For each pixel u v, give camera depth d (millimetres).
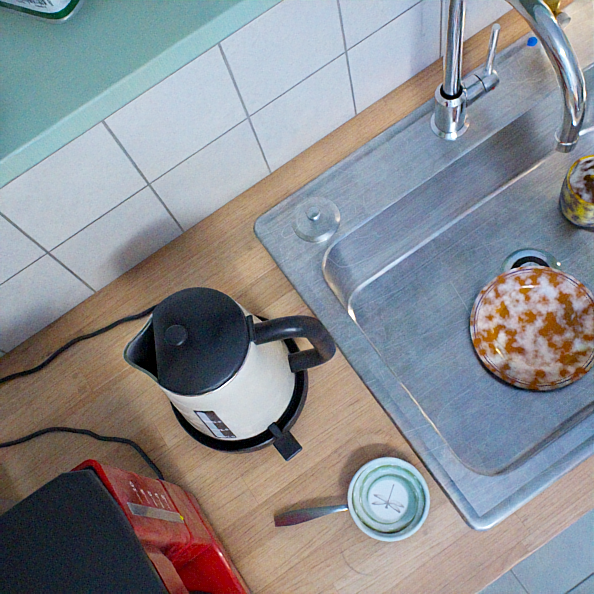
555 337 1140
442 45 1112
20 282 977
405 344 1178
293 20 882
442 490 937
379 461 936
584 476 917
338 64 1001
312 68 975
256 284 1065
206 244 1098
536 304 1161
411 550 921
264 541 952
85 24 529
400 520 922
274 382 901
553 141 832
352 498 928
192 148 963
